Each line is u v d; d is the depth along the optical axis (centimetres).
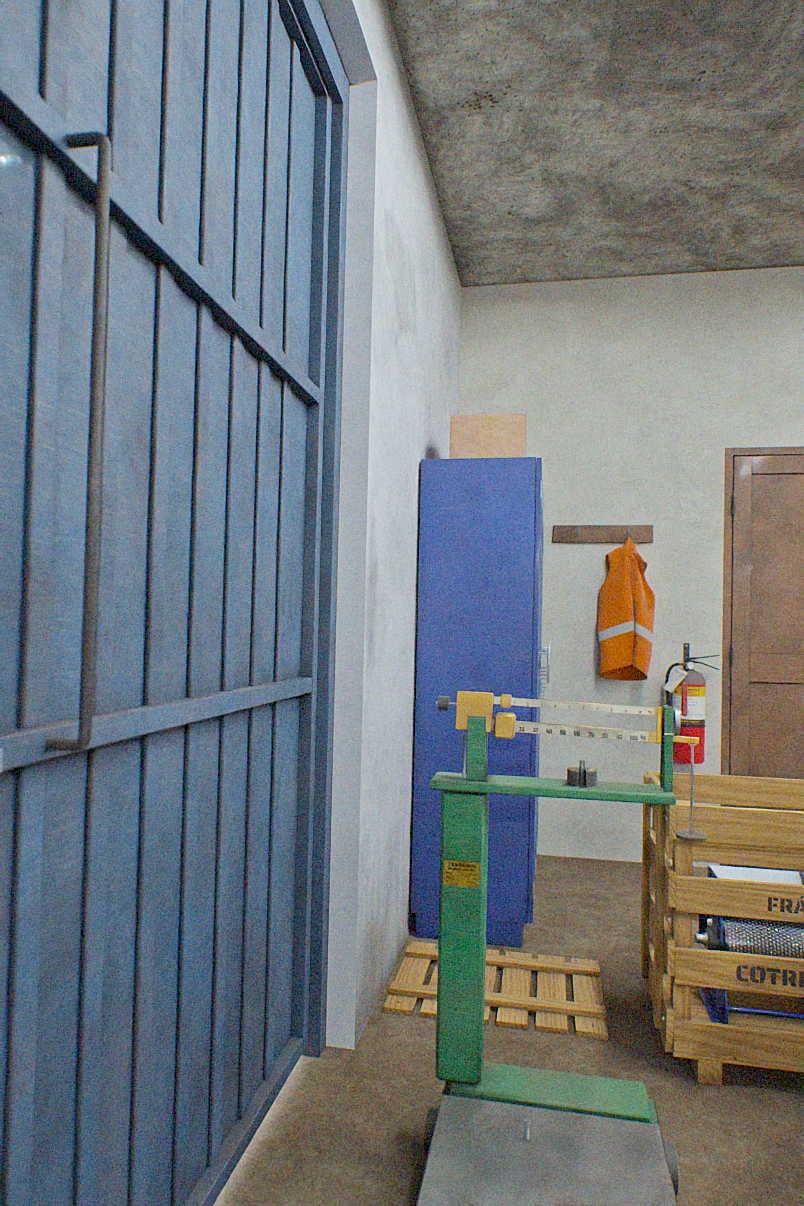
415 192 276.3
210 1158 152.3
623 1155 146.9
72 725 101.2
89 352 109.0
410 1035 217.7
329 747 209.2
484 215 341.0
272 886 183.0
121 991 120.3
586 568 396.6
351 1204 153.5
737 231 349.6
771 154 293.2
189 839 140.0
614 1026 225.2
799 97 261.9
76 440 106.4
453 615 287.3
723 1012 210.2
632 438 394.0
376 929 234.7
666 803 159.6
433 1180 139.1
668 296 392.5
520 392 405.5
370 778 223.1
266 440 173.9
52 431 99.7
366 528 213.1
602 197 324.8
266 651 179.1
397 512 254.8
